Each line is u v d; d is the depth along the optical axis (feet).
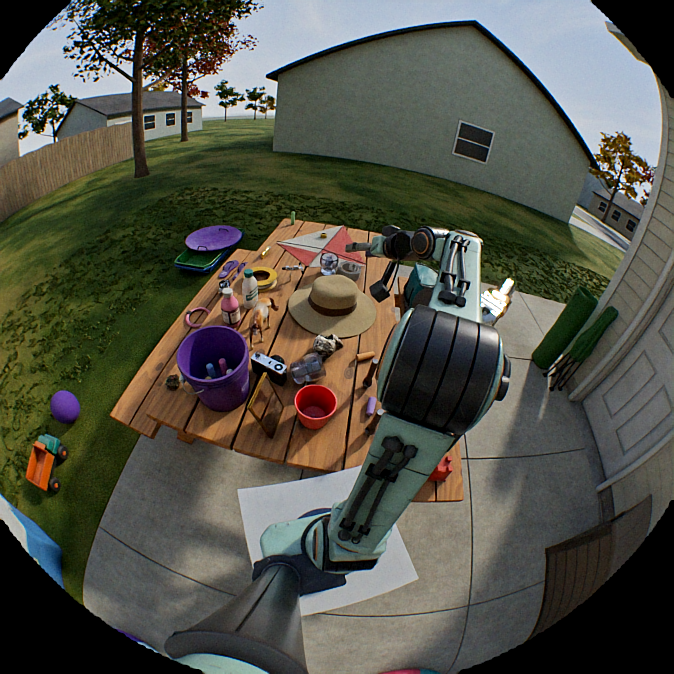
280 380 2.484
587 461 3.697
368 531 0.538
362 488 0.498
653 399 2.587
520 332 7.400
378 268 4.549
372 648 1.354
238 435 2.072
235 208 12.678
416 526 3.188
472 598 1.935
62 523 1.745
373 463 0.496
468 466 4.067
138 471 3.229
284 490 1.697
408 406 0.419
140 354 5.208
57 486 2.208
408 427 0.441
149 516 2.676
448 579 2.341
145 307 6.429
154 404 2.120
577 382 5.152
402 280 6.203
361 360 2.896
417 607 1.981
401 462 0.445
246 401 2.359
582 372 5.067
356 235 5.523
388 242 1.378
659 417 2.196
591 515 2.534
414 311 0.463
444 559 2.657
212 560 2.410
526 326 7.689
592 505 2.730
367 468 0.485
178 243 9.403
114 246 8.808
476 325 0.432
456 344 0.399
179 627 1.169
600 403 4.349
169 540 2.468
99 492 2.633
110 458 3.215
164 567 2.067
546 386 5.653
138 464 3.329
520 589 1.785
